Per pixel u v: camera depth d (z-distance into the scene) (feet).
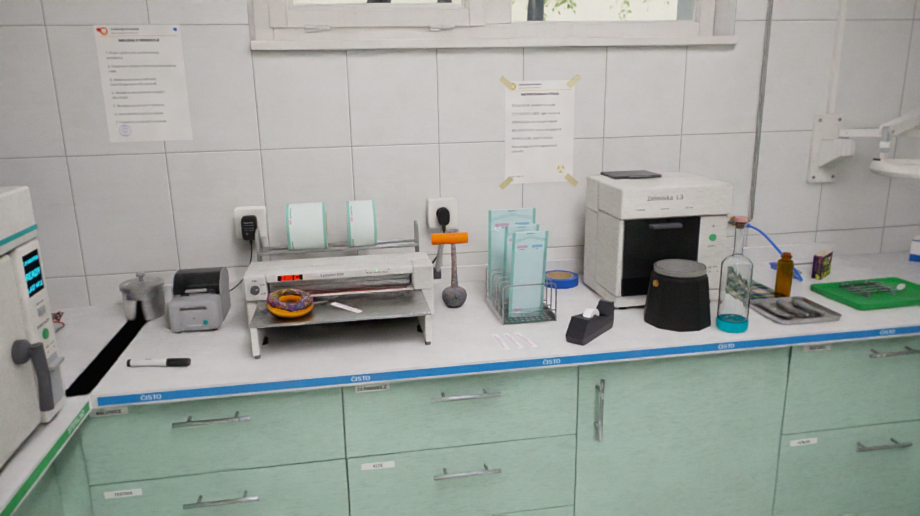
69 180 5.857
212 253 6.211
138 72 5.732
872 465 5.736
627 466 5.331
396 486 5.028
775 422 5.466
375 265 5.452
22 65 5.583
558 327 5.370
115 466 4.628
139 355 4.983
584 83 6.404
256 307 5.143
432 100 6.206
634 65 6.442
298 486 4.892
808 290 6.161
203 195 6.073
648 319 5.390
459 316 5.668
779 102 6.782
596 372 5.080
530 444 5.132
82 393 4.381
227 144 6.001
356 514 5.029
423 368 4.695
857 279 6.460
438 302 6.039
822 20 6.647
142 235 6.069
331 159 6.184
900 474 5.812
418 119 6.227
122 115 5.793
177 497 4.757
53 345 3.997
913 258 7.028
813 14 6.617
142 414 4.571
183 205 6.065
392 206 6.383
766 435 5.482
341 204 6.299
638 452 5.316
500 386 4.968
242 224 5.953
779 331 5.192
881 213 7.291
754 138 6.832
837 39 6.664
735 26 6.515
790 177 7.005
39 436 3.849
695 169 6.806
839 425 5.575
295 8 6.182
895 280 6.309
